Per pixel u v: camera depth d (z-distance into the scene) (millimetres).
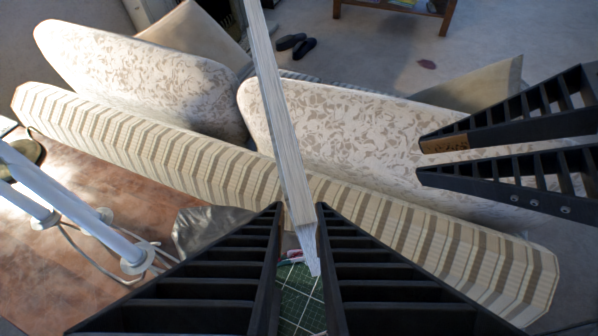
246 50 2329
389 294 79
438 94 1089
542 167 157
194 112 797
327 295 86
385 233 596
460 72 2082
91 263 579
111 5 1606
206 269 88
